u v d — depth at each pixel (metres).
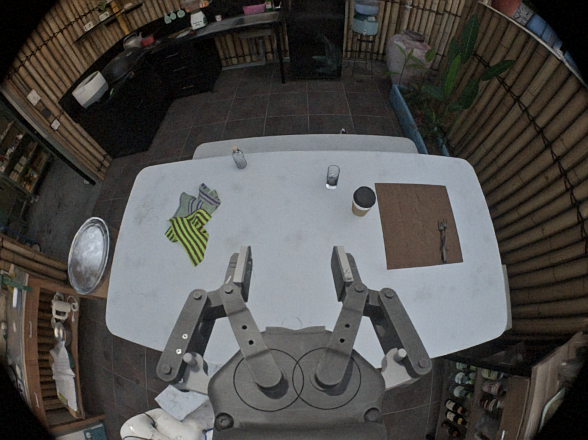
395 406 0.949
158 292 0.620
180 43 1.515
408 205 0.675
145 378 1.089
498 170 1.021
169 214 0.732
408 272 0.593
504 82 0.733
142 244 0.693
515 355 0.590
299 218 0.687
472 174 0.708
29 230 1.777
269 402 0.072
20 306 0.530
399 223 0.653
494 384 0.509
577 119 0.306
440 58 2.007
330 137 1.196
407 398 0.960
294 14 1.382
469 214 0.644
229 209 0.718
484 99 0.984
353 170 0.743
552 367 0.263
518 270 0.823
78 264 0.773
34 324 0.603
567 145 0.413
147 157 1.888
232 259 0.150
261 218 0.696
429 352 0.490
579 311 0.318
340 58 1.818
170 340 0.090
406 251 0.617
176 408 0.588
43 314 0.911
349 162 0.757
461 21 0.861
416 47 1.386
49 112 0.920
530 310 0.664
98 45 1.224
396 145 1.150
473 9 0.674
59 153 1.266
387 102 1.931
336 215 0.682
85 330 1.220
